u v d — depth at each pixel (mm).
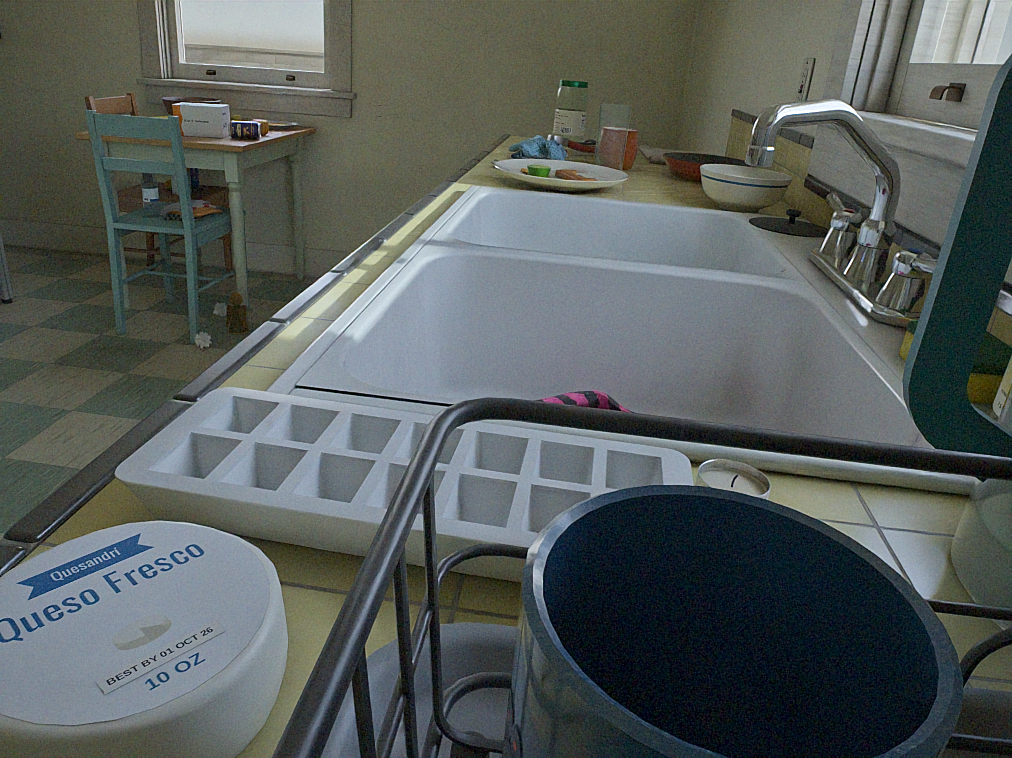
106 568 261
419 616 196
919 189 825
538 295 822
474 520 358
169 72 3453
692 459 439
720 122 2270
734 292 795
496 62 3239
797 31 1482
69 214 3793
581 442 389
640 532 176
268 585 261
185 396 465
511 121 3335
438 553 321
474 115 3344
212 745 223
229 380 498
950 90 904
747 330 805
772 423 797
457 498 351
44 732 198
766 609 177
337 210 3607
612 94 3234
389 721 164
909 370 316
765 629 179
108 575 258
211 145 2724
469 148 3407
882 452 197
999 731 254
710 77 2565
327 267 3716
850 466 429
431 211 1056
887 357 604
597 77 3213
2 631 229
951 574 357
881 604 150
